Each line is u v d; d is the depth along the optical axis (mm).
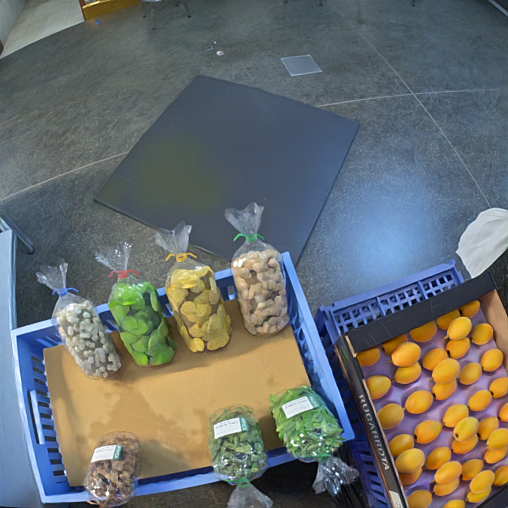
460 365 575
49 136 1931
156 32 2384
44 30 2625
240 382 586
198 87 2024
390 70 2155
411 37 2384
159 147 1820
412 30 2442
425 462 497
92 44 2378
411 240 1606
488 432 492
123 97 2043
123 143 1869
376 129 1900
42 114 2031
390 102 2005
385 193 1715
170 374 591
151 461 525
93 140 1891
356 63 2172
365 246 1593
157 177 1736
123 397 571
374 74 2125
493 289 562
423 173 1773
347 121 1894
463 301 555
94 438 537
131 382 583
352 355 527
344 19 2453
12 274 1330
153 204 1669
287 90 2031
